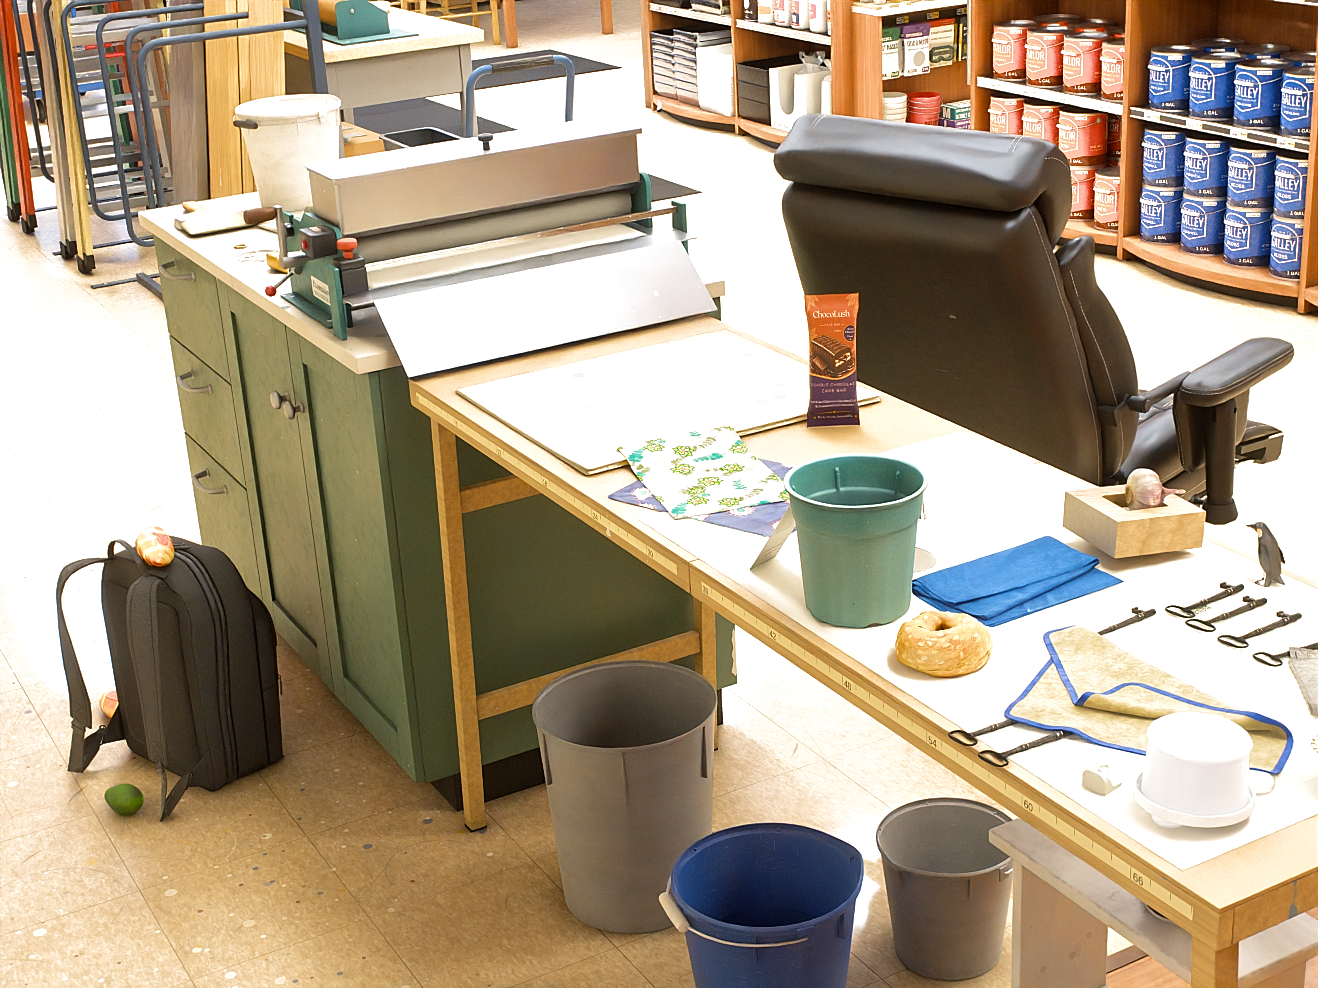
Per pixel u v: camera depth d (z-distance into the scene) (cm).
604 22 1201.6
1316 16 613.1
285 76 654.3
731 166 835.9
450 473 315.1
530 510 336.5
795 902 294.3
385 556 327.6
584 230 349.7
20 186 784.3
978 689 203.1
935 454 267.0
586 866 309.4
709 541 243.3
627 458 268.8
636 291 330.5
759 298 646.1
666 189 799.6
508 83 1056.9
